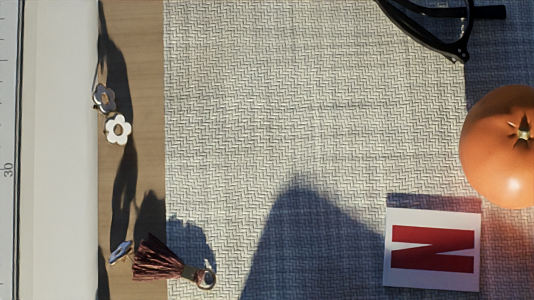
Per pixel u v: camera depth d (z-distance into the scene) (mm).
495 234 518
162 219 522
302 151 528
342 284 512
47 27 542
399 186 524
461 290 510
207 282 512
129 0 550
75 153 528
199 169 526
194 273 508
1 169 510
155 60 542
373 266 514
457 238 516
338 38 543
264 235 518
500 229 519
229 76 538
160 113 535
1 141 513
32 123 529
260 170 526
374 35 543
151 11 549
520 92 501
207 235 518
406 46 542
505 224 519
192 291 511
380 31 544
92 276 514
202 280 510
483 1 548
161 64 541
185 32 543
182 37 543
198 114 533
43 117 530
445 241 515
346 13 546
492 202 509
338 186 524
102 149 530
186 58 540
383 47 542
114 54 543
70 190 523
